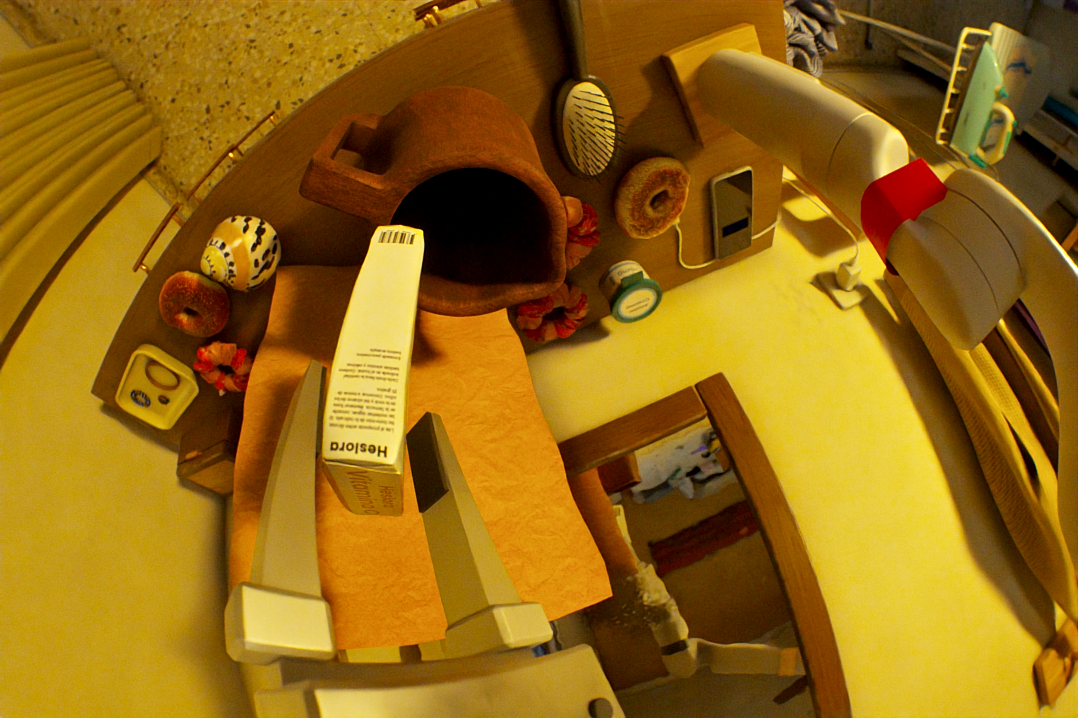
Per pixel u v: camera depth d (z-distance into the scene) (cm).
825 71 79.7
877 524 28.5
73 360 32.9
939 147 45.4
